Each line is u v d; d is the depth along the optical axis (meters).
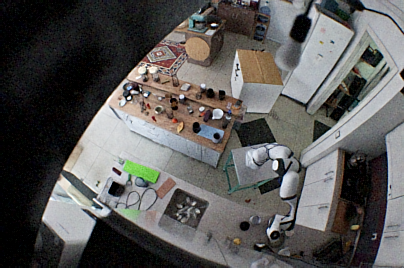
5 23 0.083
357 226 1.095
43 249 0.386
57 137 0.318
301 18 0.220
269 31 3.777
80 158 2.510
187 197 1.598
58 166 0.341
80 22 0.250
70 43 0.256
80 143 2.637
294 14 3.000
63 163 0.358
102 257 0.279
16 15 0.097
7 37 0.104
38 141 0.262
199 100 1.976
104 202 1.396
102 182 2.345
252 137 2.686
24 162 0.228
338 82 2.004
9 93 0.157
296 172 0.997
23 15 0.112
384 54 0.808
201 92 1.960
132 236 0.331
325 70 2.100
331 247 1.062
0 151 0.158
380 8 0.688
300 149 2.589
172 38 3.930
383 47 0.807
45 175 0.299
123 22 0.370
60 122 0.316
